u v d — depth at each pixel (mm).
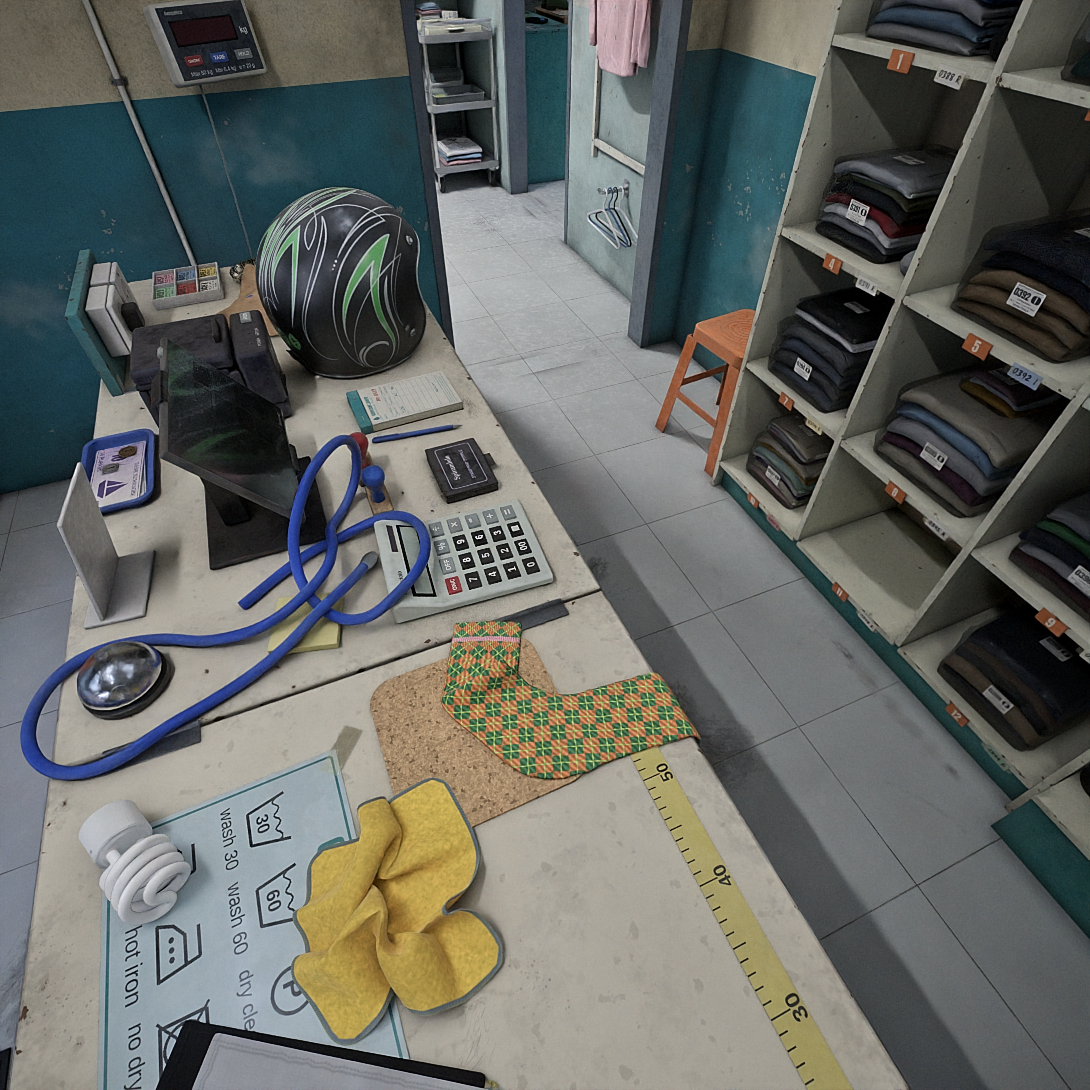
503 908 526
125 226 1829
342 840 562
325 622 716
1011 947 1266
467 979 489
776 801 1468
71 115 1625
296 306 954
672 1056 459
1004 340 1189
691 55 2117
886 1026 1180
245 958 501
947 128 1516
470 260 3565
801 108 1902
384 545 765
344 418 1006
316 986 476
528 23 4035
